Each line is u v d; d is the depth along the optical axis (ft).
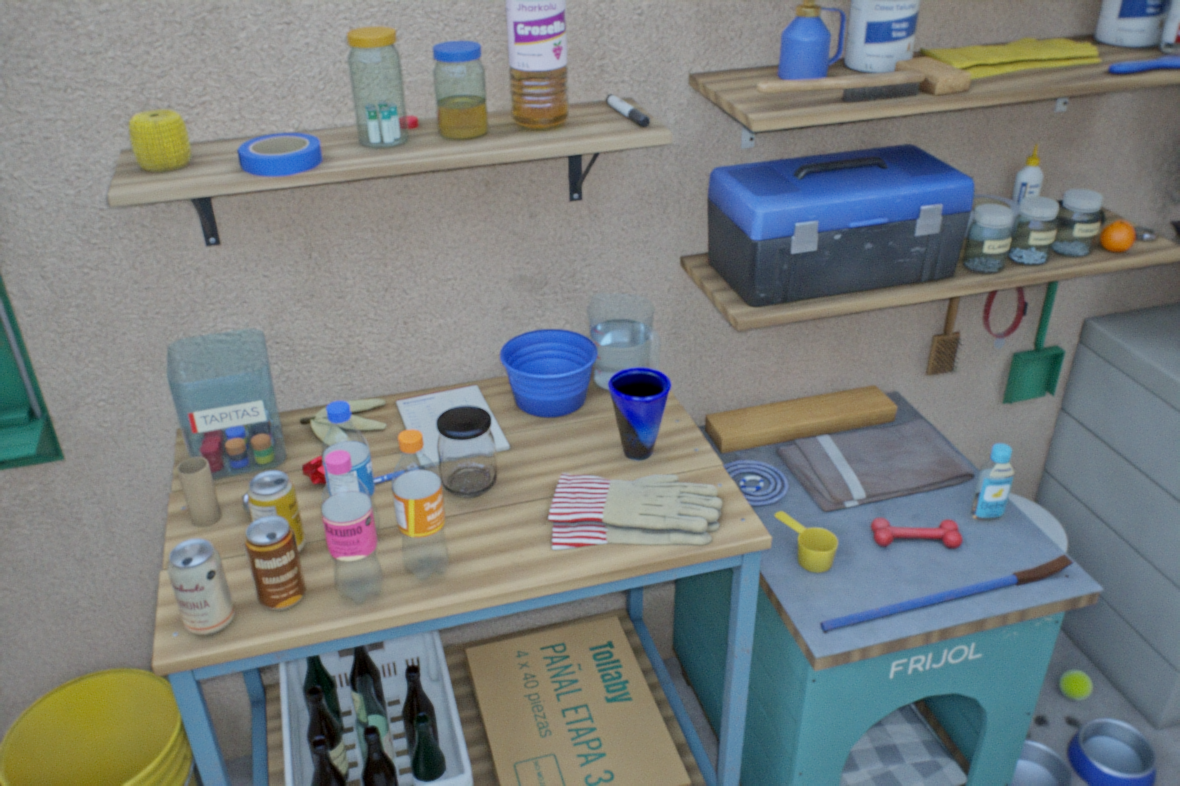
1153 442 6.972
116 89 4.936
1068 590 5.554
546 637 7.140
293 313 5.762
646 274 6.257
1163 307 7.524
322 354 5.939
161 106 5.029
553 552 4.920
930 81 5.220
